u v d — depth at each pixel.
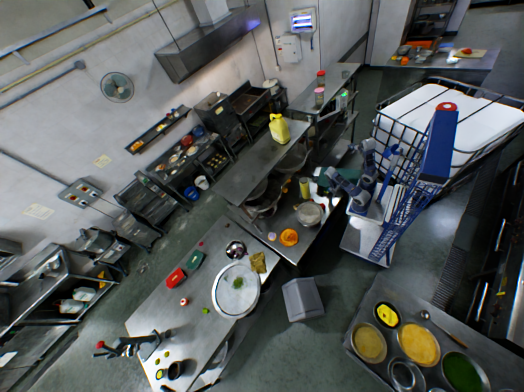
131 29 2.699
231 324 1.763
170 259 3.396
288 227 2.216
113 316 3.064
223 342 1.780
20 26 2.048
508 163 2.791
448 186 2.299
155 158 3.667
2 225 2.533
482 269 2.064
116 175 3.291
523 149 2.850
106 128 2.934
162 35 2.988
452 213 2.608
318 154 2.693
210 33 2.780
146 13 2.748
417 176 1.064
